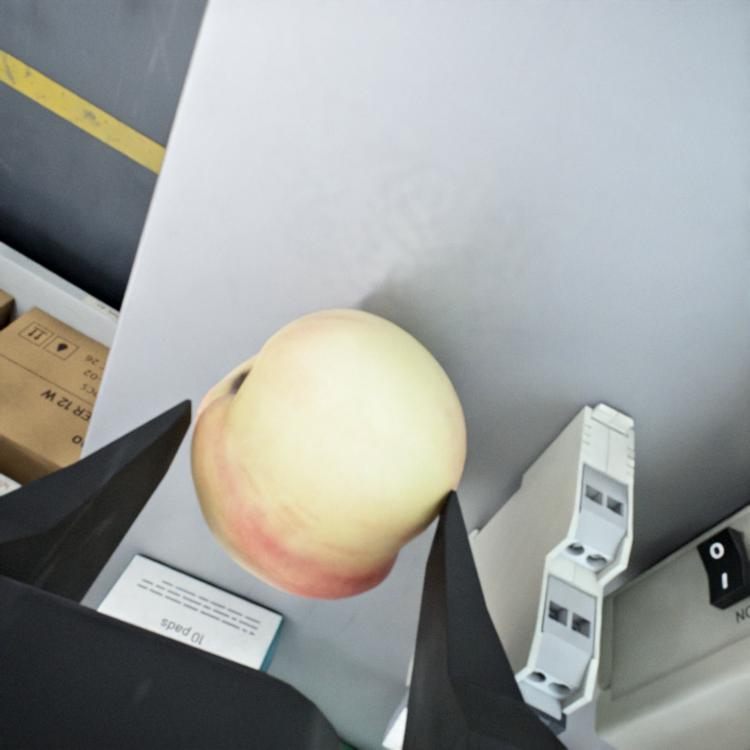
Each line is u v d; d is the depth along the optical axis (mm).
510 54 163
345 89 180
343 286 217
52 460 1059
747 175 163
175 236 225
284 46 178
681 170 167
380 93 178
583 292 194
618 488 195
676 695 193
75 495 152
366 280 213
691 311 188
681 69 155
